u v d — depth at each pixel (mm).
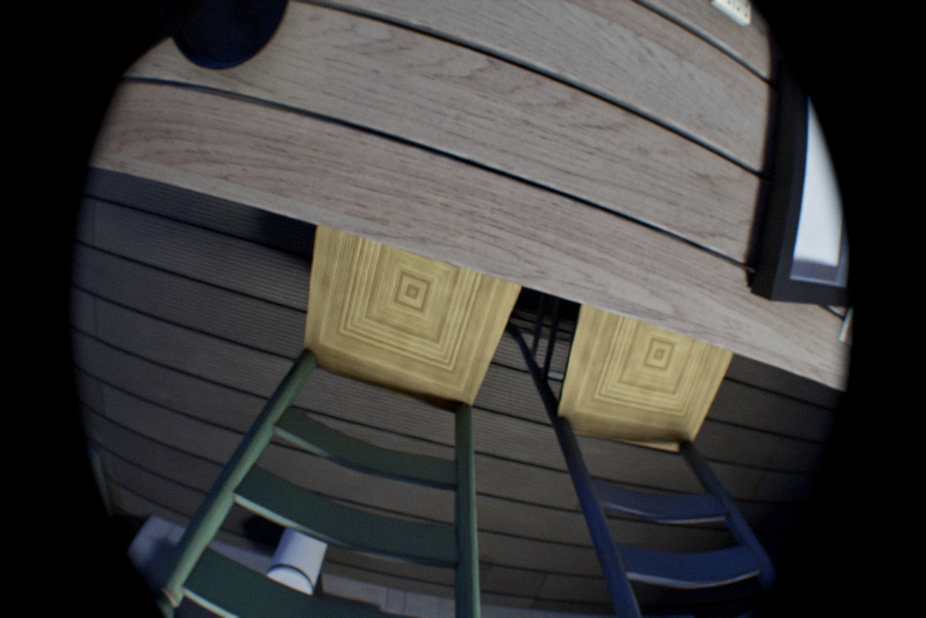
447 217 316
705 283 342
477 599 400
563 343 1171
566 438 679
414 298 648
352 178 304
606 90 294
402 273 635
